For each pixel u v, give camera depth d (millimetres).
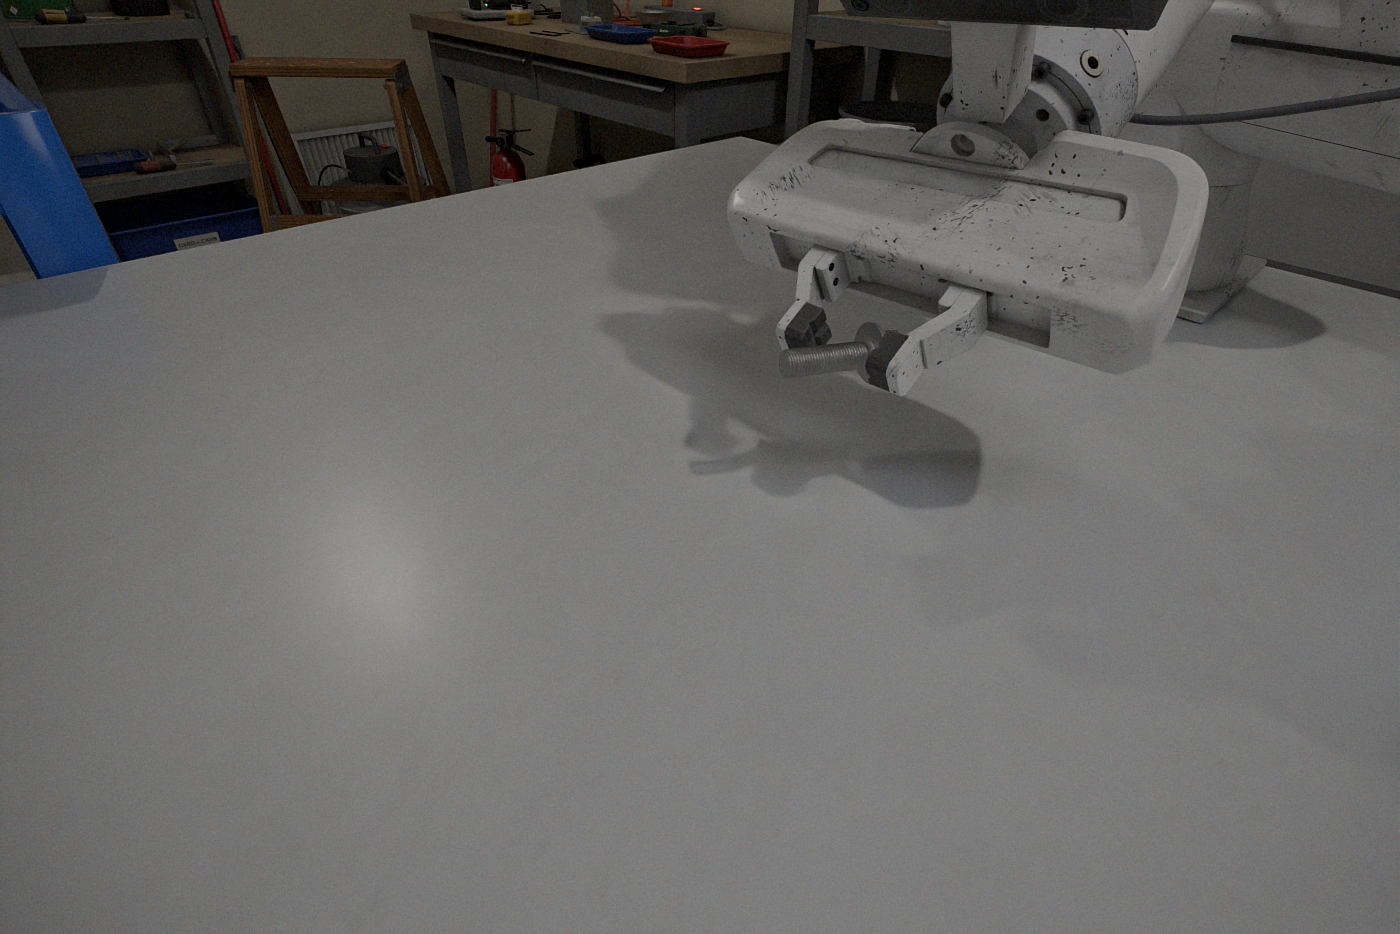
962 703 253
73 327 465
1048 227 274
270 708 244
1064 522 333
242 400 400
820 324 306
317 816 215
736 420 396
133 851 206
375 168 2397
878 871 206
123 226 2349
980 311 282
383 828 213
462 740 236
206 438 370
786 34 1923
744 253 367
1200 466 372
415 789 222
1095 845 214
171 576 292
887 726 245
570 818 216
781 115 1749
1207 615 289
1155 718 250
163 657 260
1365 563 316
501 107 3049
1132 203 266
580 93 1766
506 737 238
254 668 257
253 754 230
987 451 378
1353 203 1138
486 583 293
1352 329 514
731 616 282
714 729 242
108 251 560
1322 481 365
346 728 239
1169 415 412
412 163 1686
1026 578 303
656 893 200
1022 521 333
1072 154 279
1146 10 233
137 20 1967
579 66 1715
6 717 239
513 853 208
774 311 513
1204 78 463
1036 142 319
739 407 407
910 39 1383
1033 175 290
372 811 217
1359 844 216
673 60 1476
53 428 373
